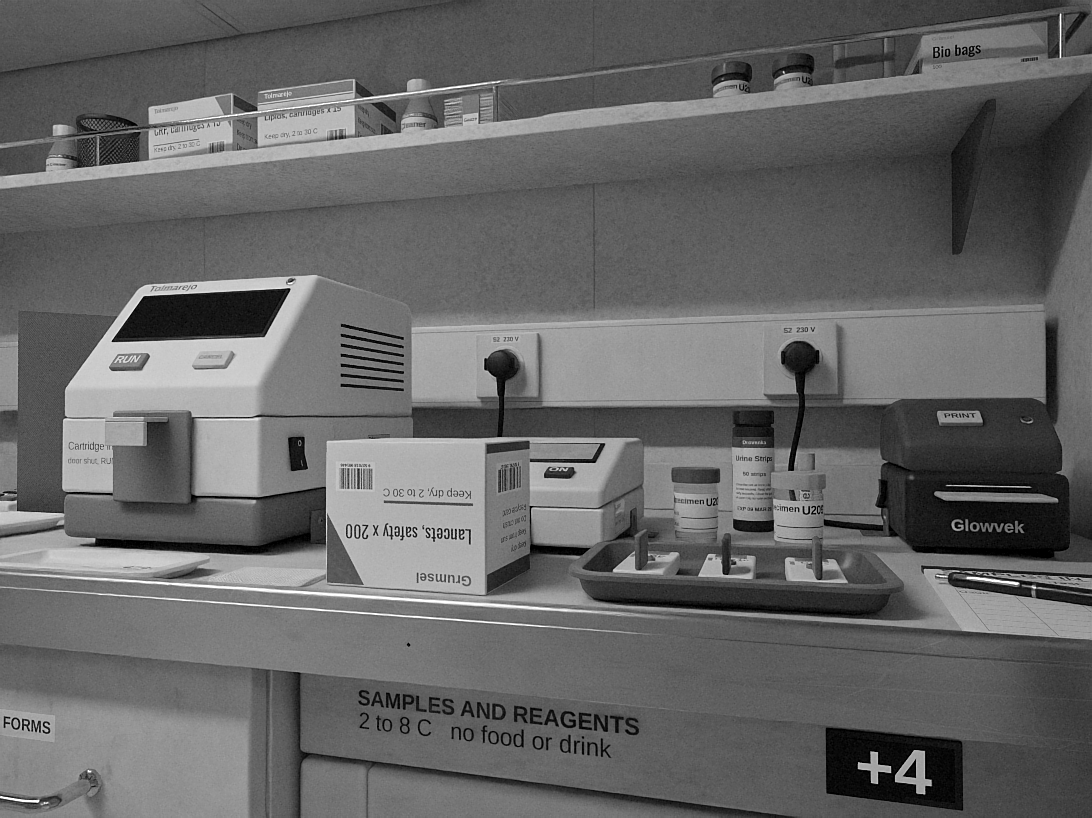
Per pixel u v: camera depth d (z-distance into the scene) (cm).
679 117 82.2
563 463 71.8
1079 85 74.6
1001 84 74.2
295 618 47.1
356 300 82.4
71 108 130.8
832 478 95.0
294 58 119.2
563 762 48.1
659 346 97.9
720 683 40.2
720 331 95.9
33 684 54.7
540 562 64.0
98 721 53.1
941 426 70.1
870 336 91.2
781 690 39.4
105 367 73.1
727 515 94.7
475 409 110.4
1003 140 89.2
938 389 89.1
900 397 90.2
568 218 107.0
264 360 68.7
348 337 80.6
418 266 113.1
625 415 104.5
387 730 51.3
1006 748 41.5
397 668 45.2
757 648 39.7
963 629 42.9
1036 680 36.3
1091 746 35.7
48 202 113.9
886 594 46.1
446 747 50.2
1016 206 92.1
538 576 58.3
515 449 57.2
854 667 38.4
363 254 115.6
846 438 96.9
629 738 47.0
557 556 66.7
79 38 122.0
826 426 97.5
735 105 80.6
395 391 90.8
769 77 100.0
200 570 61.0
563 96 107.5
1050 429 67.6
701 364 96.4
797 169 98.9
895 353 90.4
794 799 44.4
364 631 45.8
